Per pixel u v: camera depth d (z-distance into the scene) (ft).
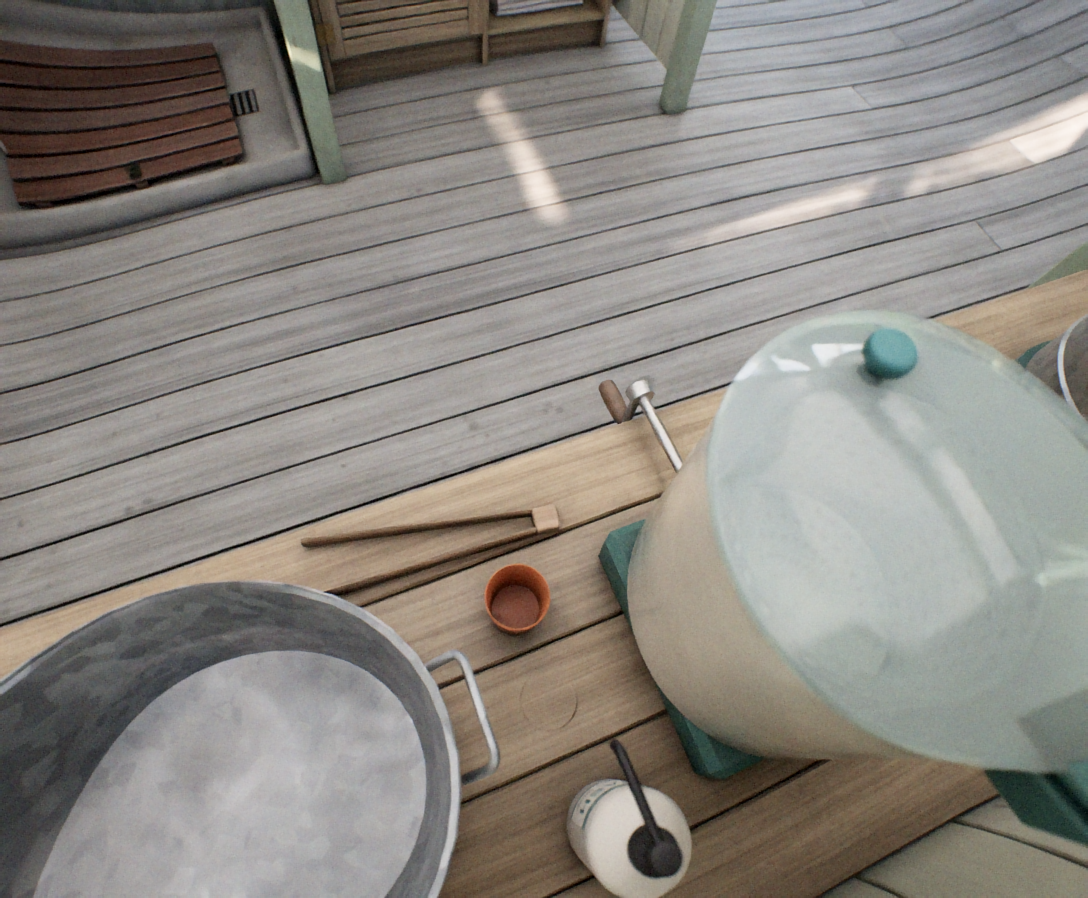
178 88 5.993
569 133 6.417
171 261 5.320
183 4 6.503
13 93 5.708
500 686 2.113
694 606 1.413
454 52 6.661
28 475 4.374
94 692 1.707
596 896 1.859
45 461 4.432
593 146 6.355
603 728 2.080
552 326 5.313
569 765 2.023
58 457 4.454
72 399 4.669
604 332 5.328
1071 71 7.593
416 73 6.703
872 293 5.777
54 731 1.659
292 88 6.084
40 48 6.000
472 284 5.444
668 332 5.380
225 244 5.468
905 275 5.927
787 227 6.064
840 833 1.980
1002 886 1.649
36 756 1.645
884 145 6.828
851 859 1.948
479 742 2.032
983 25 8.020
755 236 5.970
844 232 6.109
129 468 4.464
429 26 6.172
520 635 2.191
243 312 5.136
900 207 6.371
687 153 6.427
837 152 6.676
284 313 5.160
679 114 6.709
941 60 7.698
